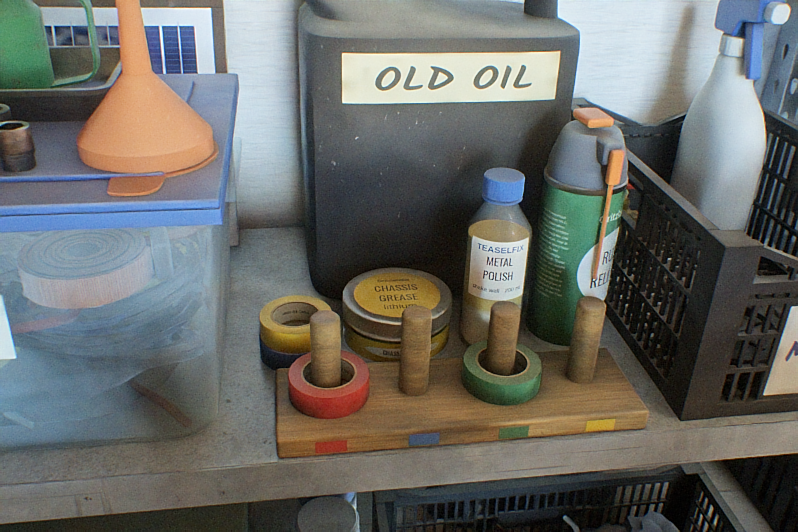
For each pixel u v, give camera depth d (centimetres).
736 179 75.0
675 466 92.6
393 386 58.0
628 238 66.1
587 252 61.3
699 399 57.4
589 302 56.4
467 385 57.6
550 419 55.3
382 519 83.5
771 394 58.6
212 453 53.6
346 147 64.4
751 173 74.9
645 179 62.2
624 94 86.4
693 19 83.4
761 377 57.9
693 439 58.0
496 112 64.7
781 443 59.7
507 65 62.4
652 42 84.0
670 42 84.3
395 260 70.0
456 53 61.2
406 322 54.3
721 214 76.9
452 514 96.4
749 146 73.8
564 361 61.5
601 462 57.7
